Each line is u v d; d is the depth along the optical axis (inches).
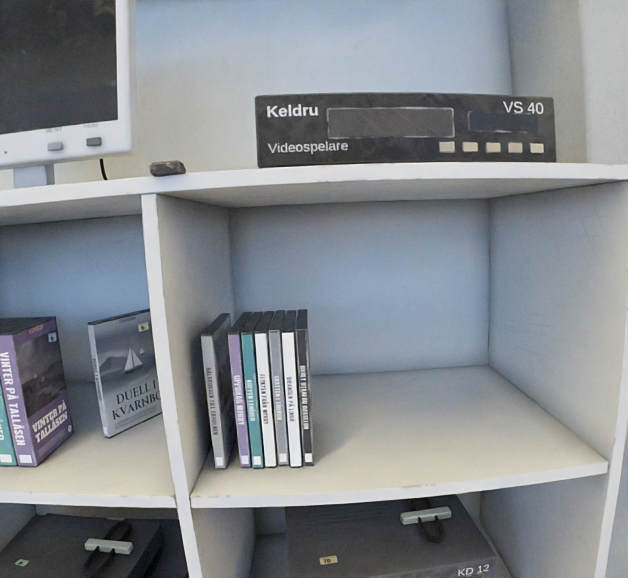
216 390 22.11
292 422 22.38
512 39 33.65
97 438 26.32
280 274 36.32
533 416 26.80
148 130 35.08
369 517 29.94
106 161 35.31
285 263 36.21
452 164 18.32
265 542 38.36
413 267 36.50
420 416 28.26
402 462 22.73
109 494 20.24
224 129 35.25
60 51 22.25
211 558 23.05
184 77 34.57
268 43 34.37
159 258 18.72
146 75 34.44
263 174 18.20
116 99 22.74
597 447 21.74
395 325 37.12
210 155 35.51
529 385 29.94
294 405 22.26
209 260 28.02
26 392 22.35
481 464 21.84
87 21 22.07
